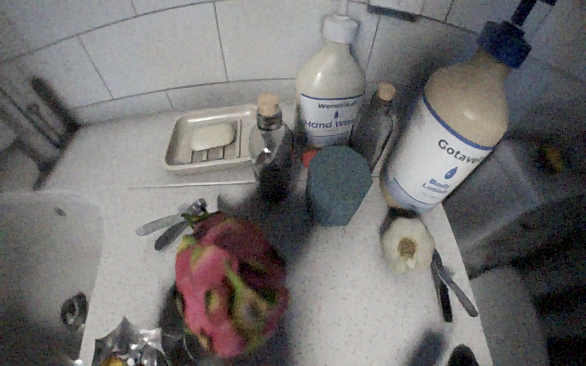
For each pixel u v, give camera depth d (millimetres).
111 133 252
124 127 259
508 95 293
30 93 191
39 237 263
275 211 202
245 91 276
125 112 265
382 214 205
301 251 181
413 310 153
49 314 221
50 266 264
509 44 77
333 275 171
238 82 264
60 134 250
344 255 181
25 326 197
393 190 192
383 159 245
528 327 420
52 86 196
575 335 371
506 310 459
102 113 256
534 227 333
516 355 381
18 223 227
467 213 481
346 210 168
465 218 489
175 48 211
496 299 482
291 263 175
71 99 221
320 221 193
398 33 221
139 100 255
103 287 143
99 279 146
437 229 197
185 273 96
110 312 133
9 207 203
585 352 354
